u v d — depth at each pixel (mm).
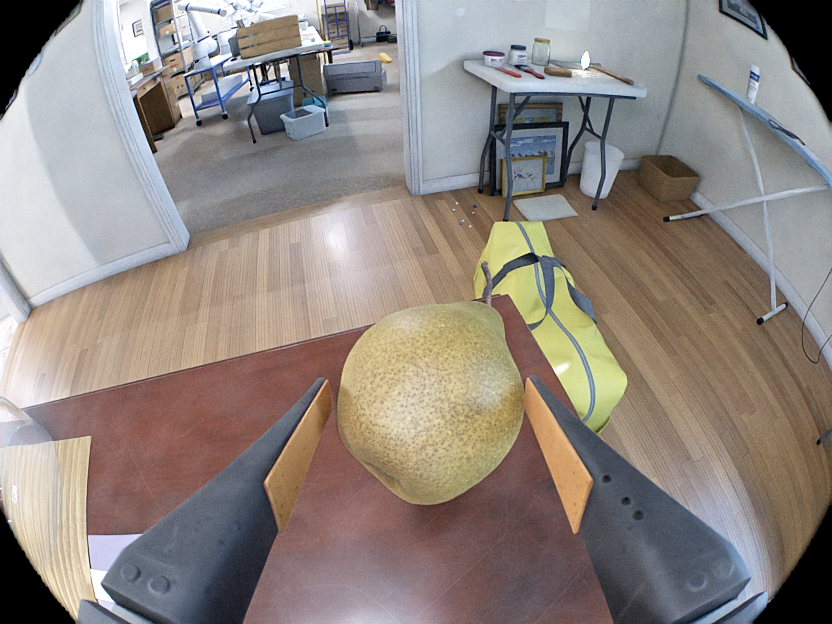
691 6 1276
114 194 1442
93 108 1090
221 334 1424
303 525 299
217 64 2980
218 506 69
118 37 2571
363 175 2215
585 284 1530
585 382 855
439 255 1680
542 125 1800
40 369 1301
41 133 994
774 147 1233
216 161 2592
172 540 56
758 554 679
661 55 1615
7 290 1345
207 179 2387
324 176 2239
